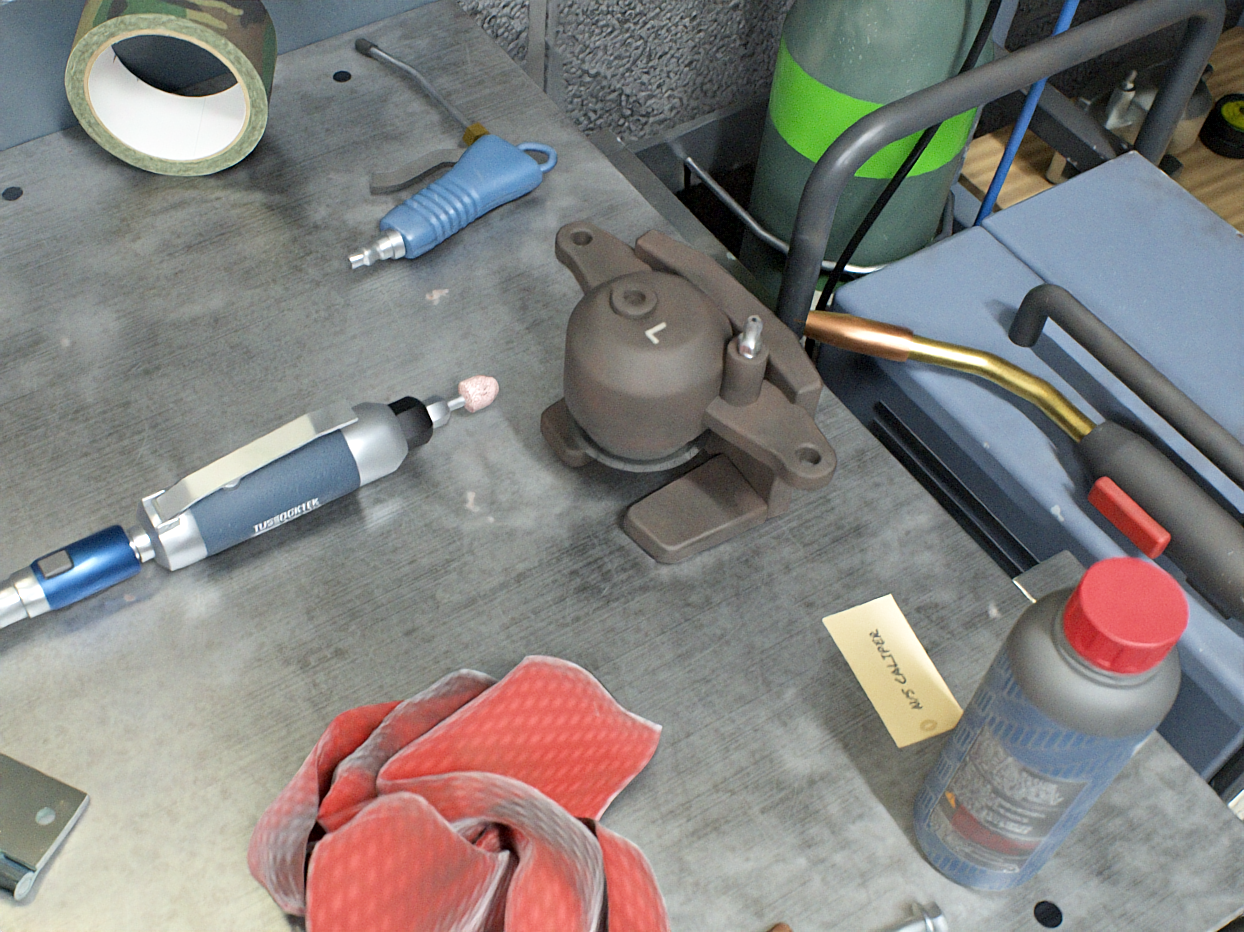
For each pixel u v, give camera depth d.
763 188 1.044
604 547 0.677
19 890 0.567
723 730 0.622
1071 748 0.476
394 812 0.507
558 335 0.756
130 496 0.691
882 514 0.691
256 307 0.765
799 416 0.614
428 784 0.540
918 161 0.960
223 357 0.744
